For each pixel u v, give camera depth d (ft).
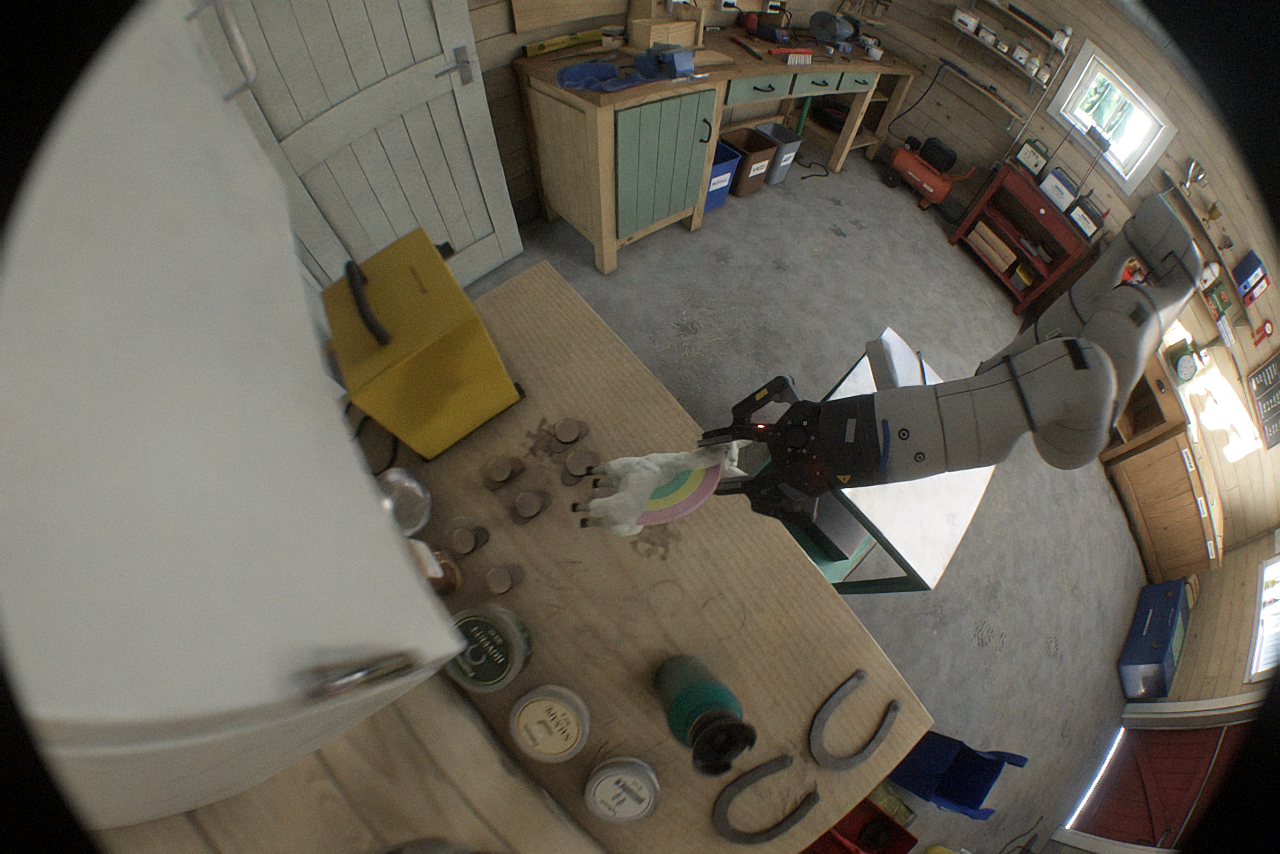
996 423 0.700
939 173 6.028
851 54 4.444
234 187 0.413
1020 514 4.835
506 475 1.865
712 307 5.733
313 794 0.517
